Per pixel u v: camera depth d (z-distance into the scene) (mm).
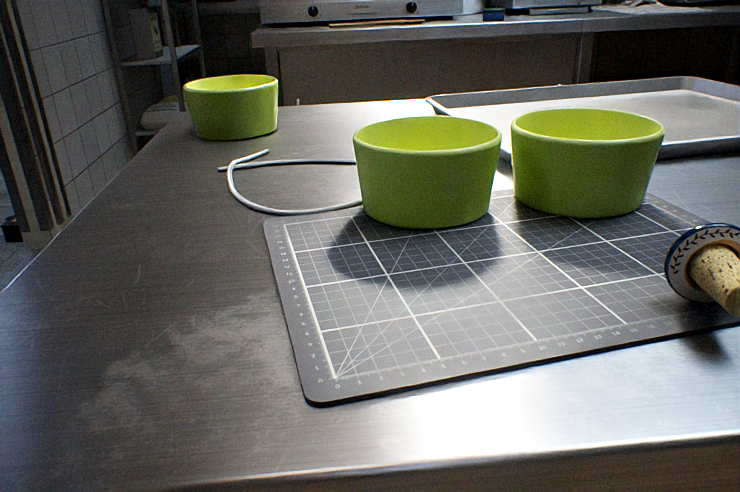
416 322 310
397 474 225
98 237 436
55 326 324
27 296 357
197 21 4239
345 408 255
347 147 637
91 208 493
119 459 232
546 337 293
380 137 476
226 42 5238
